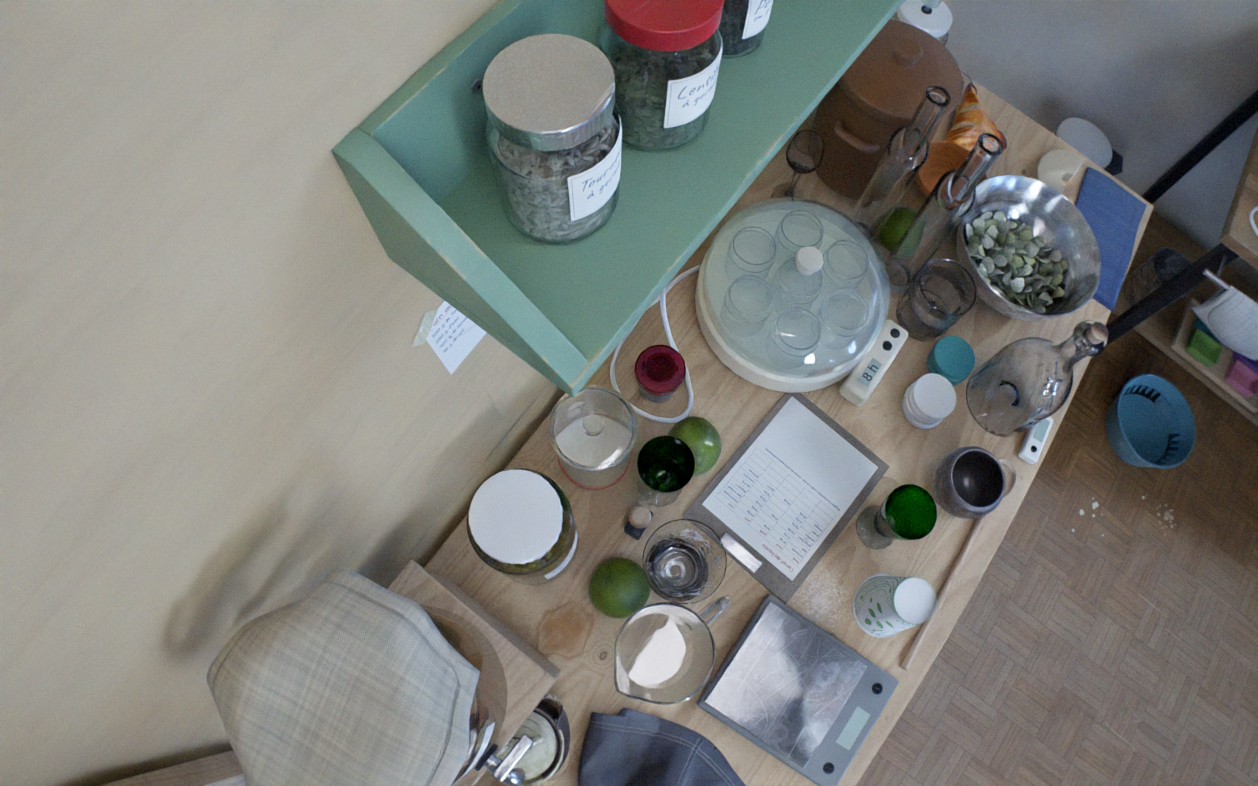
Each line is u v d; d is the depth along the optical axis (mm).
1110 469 1737
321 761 418
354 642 445
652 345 992
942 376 951
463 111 398
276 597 591
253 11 252
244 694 428
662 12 361
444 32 357
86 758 451
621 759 811
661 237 433
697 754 814
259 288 357
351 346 470
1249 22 1365
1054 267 1013
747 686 829
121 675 436
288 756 419
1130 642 1587
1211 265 1205
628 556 898
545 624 867
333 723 430
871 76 880
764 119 466
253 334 374
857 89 879
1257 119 1502
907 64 875
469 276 371
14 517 286
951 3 1856
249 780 415
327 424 503
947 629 874
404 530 781
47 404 272
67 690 389
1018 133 1144
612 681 847
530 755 751
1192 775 1478
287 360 416
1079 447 1755
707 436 879
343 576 479
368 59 324
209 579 475
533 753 753
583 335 411
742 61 483
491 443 863
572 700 838
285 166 321
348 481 587
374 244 424
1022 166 1120
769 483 930
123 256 268
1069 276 1005
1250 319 1138
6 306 230
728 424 958
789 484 930
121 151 239
